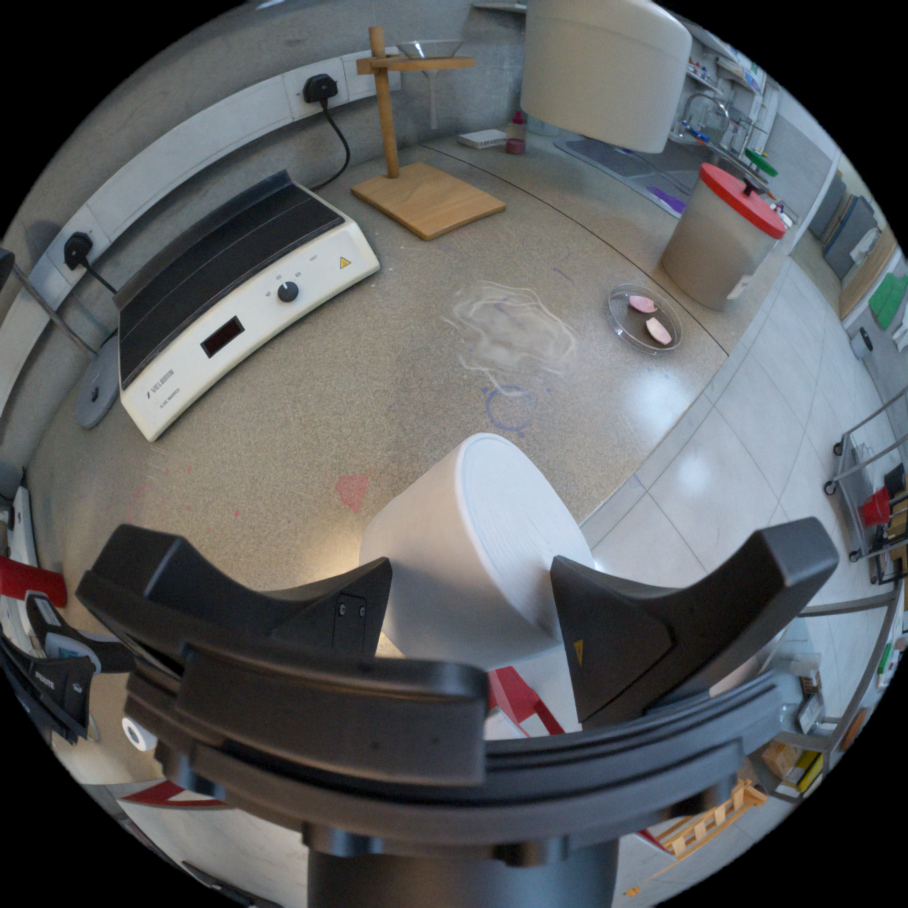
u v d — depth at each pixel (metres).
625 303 0.343
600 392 0.306
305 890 0.090
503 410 0.301
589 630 0.093
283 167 0.389
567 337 0.326
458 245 0.372
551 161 0.465
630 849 0.118
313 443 0.295
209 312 0.278
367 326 0.333
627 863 0.106
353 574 0.108
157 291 0.294
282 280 0.301
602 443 0.291
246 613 0.050
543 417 0.299
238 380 0.319
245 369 0.323
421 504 0.150
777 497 1.144
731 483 1.178
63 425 0.318
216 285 0.283
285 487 0.283
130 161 0.158
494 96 0.446
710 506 1.152
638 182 0.709
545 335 0.327
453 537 0.130
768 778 0.450
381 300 0.344
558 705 0.950
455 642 0.137
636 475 1.202
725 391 1.318
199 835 0.103
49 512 0.269
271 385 0.315
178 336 0.271
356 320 0.336
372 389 0.310
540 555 0.150
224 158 0.300
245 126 0.251
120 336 0.276
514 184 0.426
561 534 0.175
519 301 0.341
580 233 0.384
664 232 0.400
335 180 0.447
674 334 0.331
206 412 0.309
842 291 1.915
